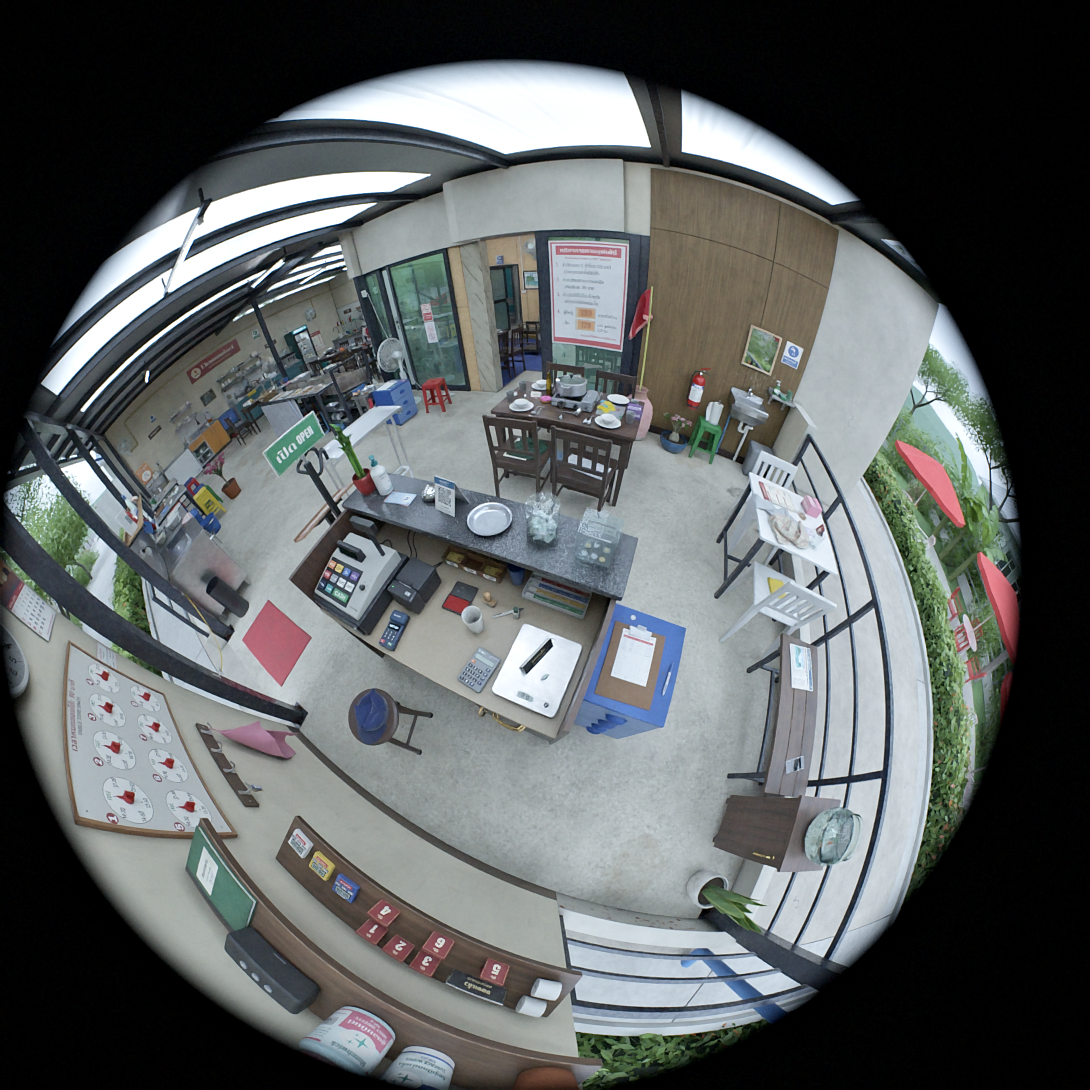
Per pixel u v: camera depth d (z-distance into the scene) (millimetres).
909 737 808
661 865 1079
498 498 1204
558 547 1042
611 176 933
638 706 999
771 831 701
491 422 1996
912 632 1318
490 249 4333
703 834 1132
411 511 1213
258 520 3095
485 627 1218
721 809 1193
